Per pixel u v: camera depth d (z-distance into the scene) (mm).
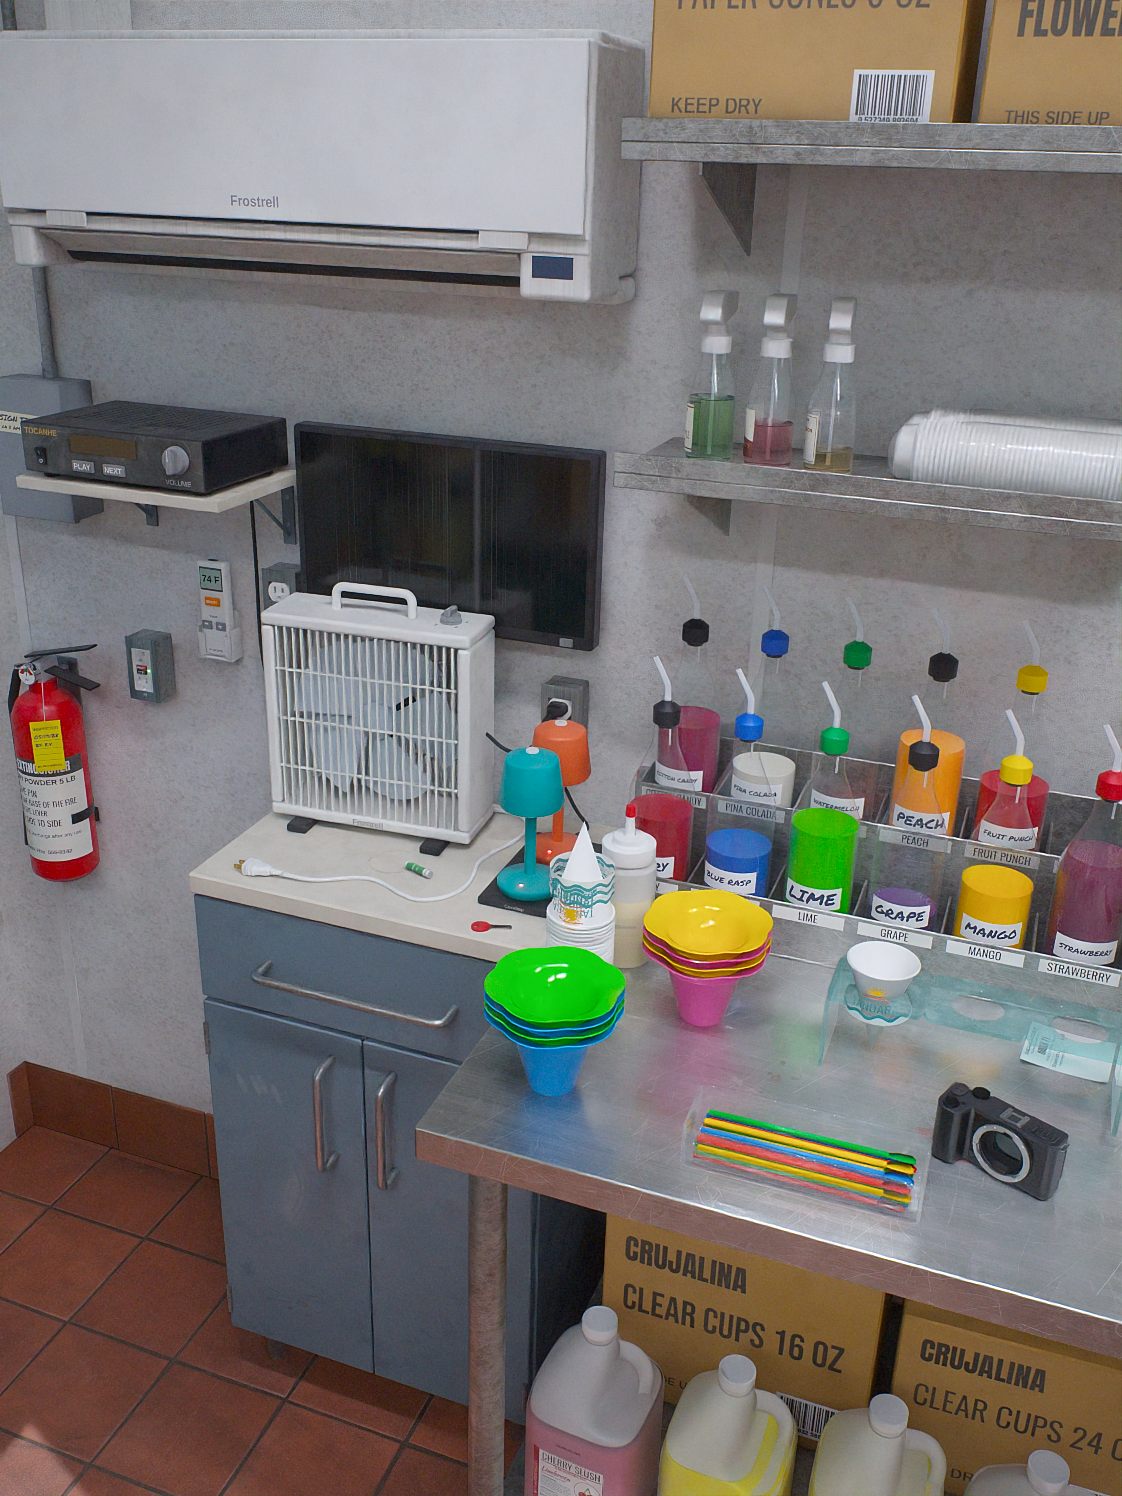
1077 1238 1243
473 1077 1436
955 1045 1511
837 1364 1749
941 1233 1244
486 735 1893
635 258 1689
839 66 1324
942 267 1584
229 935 1843
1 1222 2475
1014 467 1433
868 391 1663
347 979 1796
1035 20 1252
